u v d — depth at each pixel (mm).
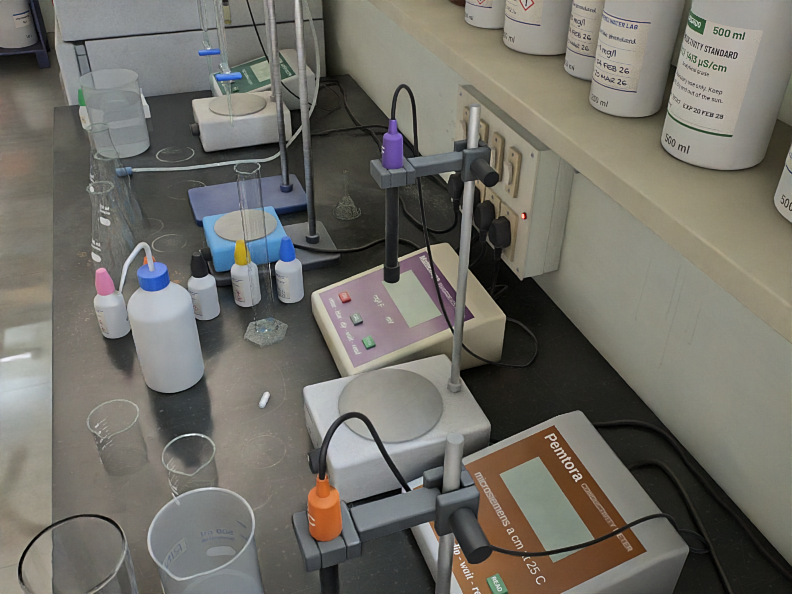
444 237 1259
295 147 1537
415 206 1343
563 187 1004
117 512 796
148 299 877
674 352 870
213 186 1365
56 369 978
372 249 1225
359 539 418
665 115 665
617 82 643
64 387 951
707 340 812
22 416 2154
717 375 808
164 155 1498
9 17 4337
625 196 565
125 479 832
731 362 783
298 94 1665
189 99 1740
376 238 1253
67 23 1663
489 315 948
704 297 803
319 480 397
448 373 878
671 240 525
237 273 1060
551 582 668
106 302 997
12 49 4425
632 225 899
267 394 936
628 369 967
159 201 1345
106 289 991
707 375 823
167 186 1392
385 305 1000
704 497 823
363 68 1778
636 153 600
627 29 617
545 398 947
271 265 1158
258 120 1498
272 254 1143
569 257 1052
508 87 716
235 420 908
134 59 1754
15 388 2248
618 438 893
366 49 1728
